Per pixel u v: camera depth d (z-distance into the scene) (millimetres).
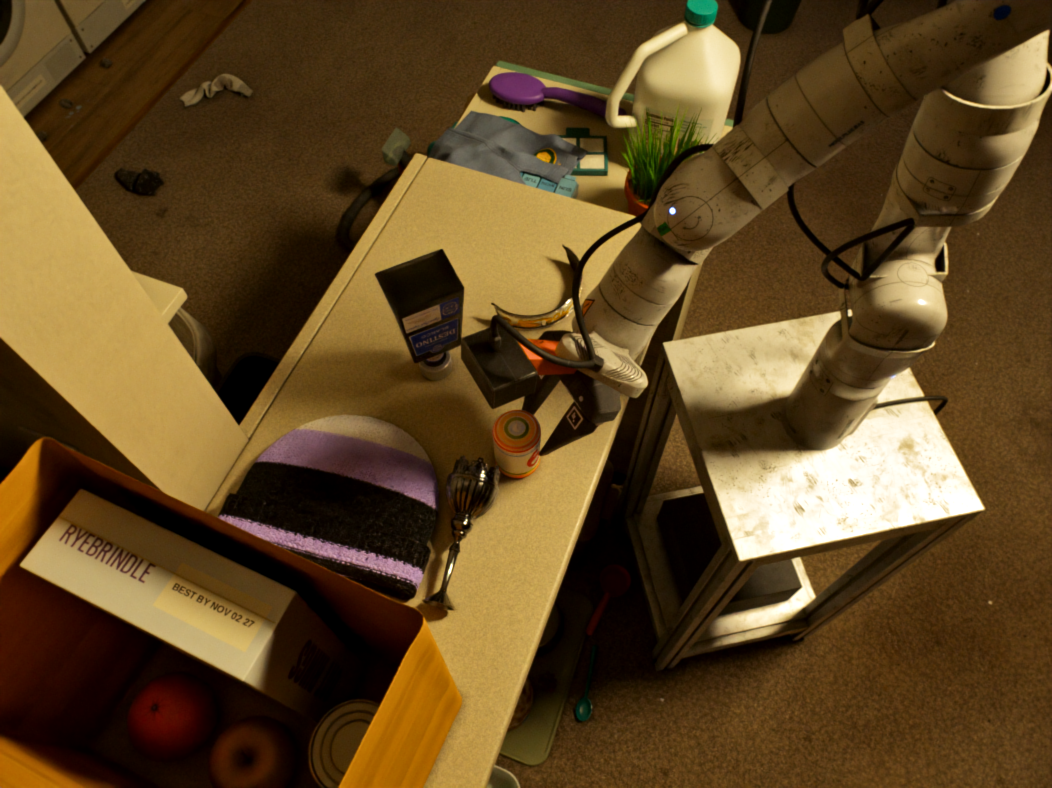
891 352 851
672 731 1601
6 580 569
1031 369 2048
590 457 907
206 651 524
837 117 578
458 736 755
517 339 666
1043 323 2123
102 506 576
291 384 956
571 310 1010
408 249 1065
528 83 1337
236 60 2672
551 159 1268
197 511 534
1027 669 1665
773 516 1026
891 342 840
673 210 639
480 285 1034
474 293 1027
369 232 1080
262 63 2664
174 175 2395
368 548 815
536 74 1404
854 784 1553
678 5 2835
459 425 927
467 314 1010
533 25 2774
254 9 2815
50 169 542
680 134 1187
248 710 767
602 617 1718
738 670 1662
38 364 586
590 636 1697
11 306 547
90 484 616
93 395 652
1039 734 1600
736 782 1554
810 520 1023
